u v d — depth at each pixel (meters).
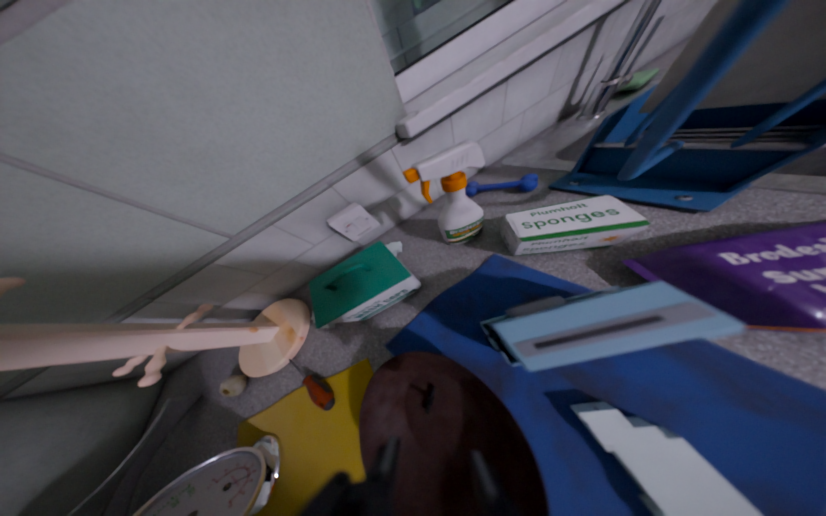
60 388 0.332
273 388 0.302
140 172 0.188
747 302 0.140
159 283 0.282
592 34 0.319
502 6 0.326
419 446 0.185
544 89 0.360
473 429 0.177
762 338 0.146
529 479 0.129
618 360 0.169
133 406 0.376
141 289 0.276
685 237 0.208
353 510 0.077
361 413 0.191
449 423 0.186
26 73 0.127
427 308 0.279
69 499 0.271
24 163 0.154
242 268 0.329
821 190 0.185
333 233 0.373
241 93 0.181
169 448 0.310
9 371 0.272
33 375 0.295
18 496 0.251
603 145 0.258
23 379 0.292
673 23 0.398
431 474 0.166
